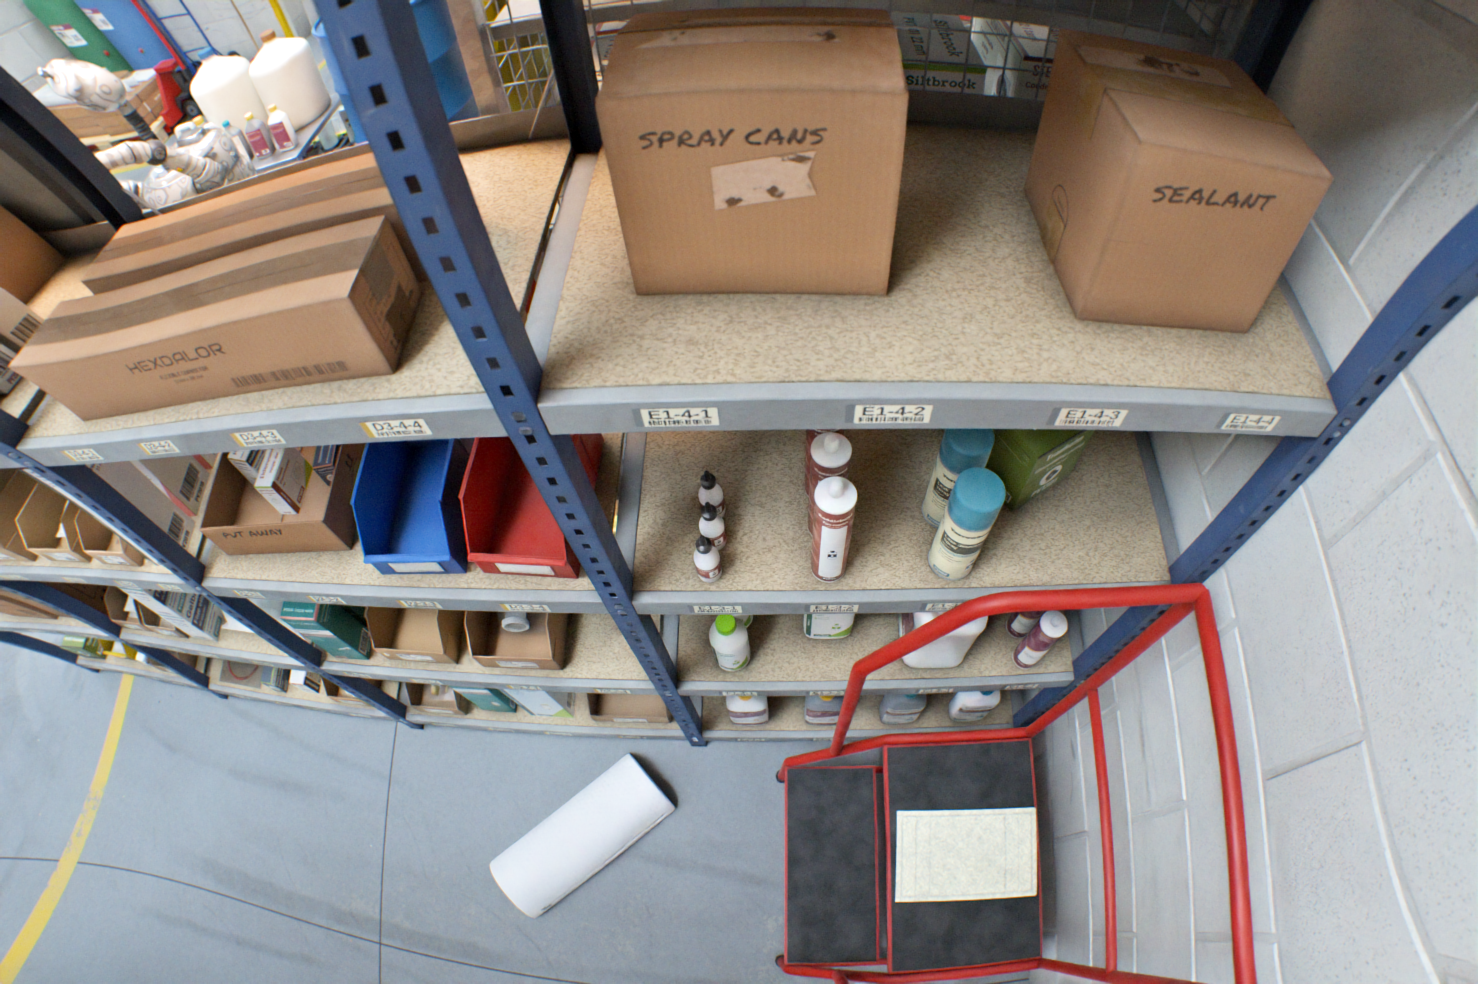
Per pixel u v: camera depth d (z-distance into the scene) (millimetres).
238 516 1137
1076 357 646
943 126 835
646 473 1147
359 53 350
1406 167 504
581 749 1956
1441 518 499
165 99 4098
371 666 1483
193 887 1692
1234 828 652
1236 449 896
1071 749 1513
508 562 1011
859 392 634
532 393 634
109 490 839
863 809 1621
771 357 656
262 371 649
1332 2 560
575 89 805
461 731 1985
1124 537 1058
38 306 832
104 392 644
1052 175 672
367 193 651
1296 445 694
